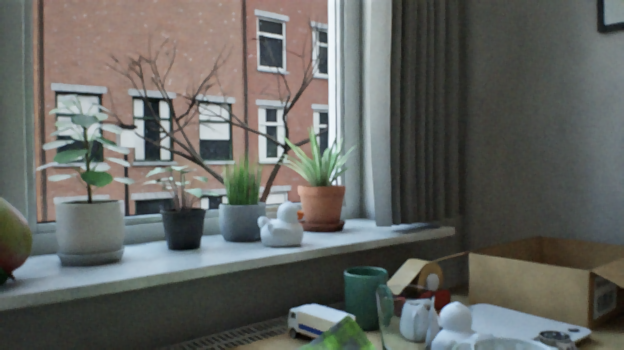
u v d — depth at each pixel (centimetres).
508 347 68.6
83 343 84.9
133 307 90.1
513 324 89.1
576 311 91.2
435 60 126.8
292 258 96.2
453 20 130.5
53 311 81.8
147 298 91.6
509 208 140.0
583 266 120.8
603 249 117.3
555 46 129.0
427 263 103.3
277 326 101.7
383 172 116.8
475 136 147.2
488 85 143.7
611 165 119.9
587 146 123.9
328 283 118.7
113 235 87.6
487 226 145.3
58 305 82.3
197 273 83.9
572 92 126.2
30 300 68.5
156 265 85.5
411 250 137.2
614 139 119.1
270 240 101.0
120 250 89.2
